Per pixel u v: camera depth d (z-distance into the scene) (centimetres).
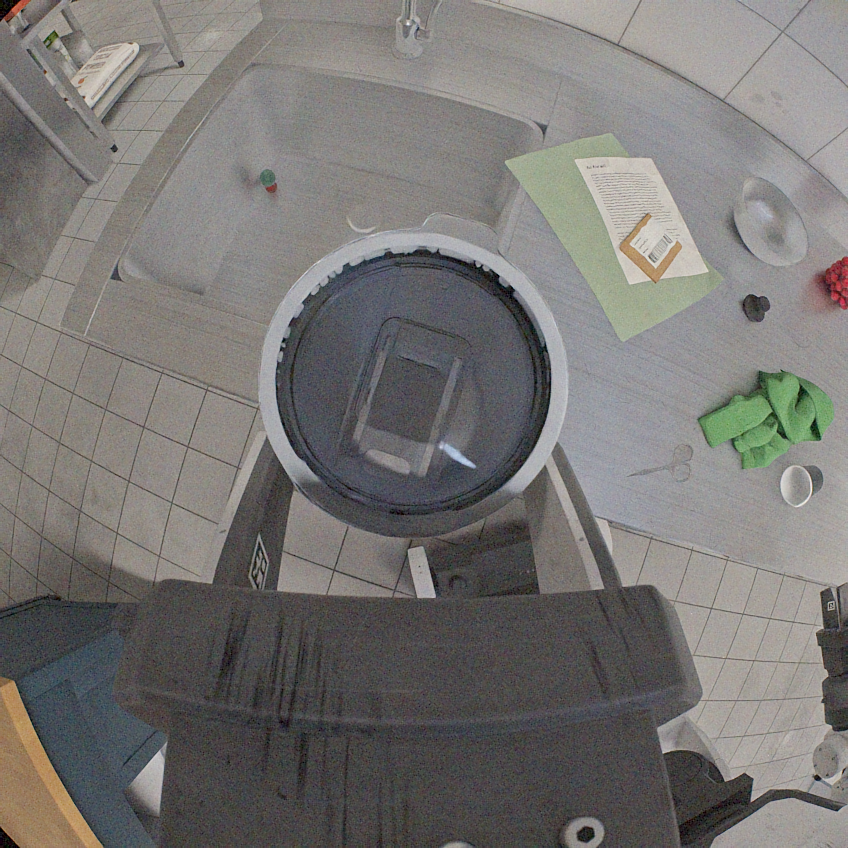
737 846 20.9
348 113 63.8
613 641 6.7
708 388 54.2
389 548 136.2
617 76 54.2
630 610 7.1
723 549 52.2
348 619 6.7
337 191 79.0
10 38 45.6
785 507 53.8
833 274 56.0
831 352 57.8
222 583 8.0
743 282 56.8
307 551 133.9
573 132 56.7
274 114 66.3
